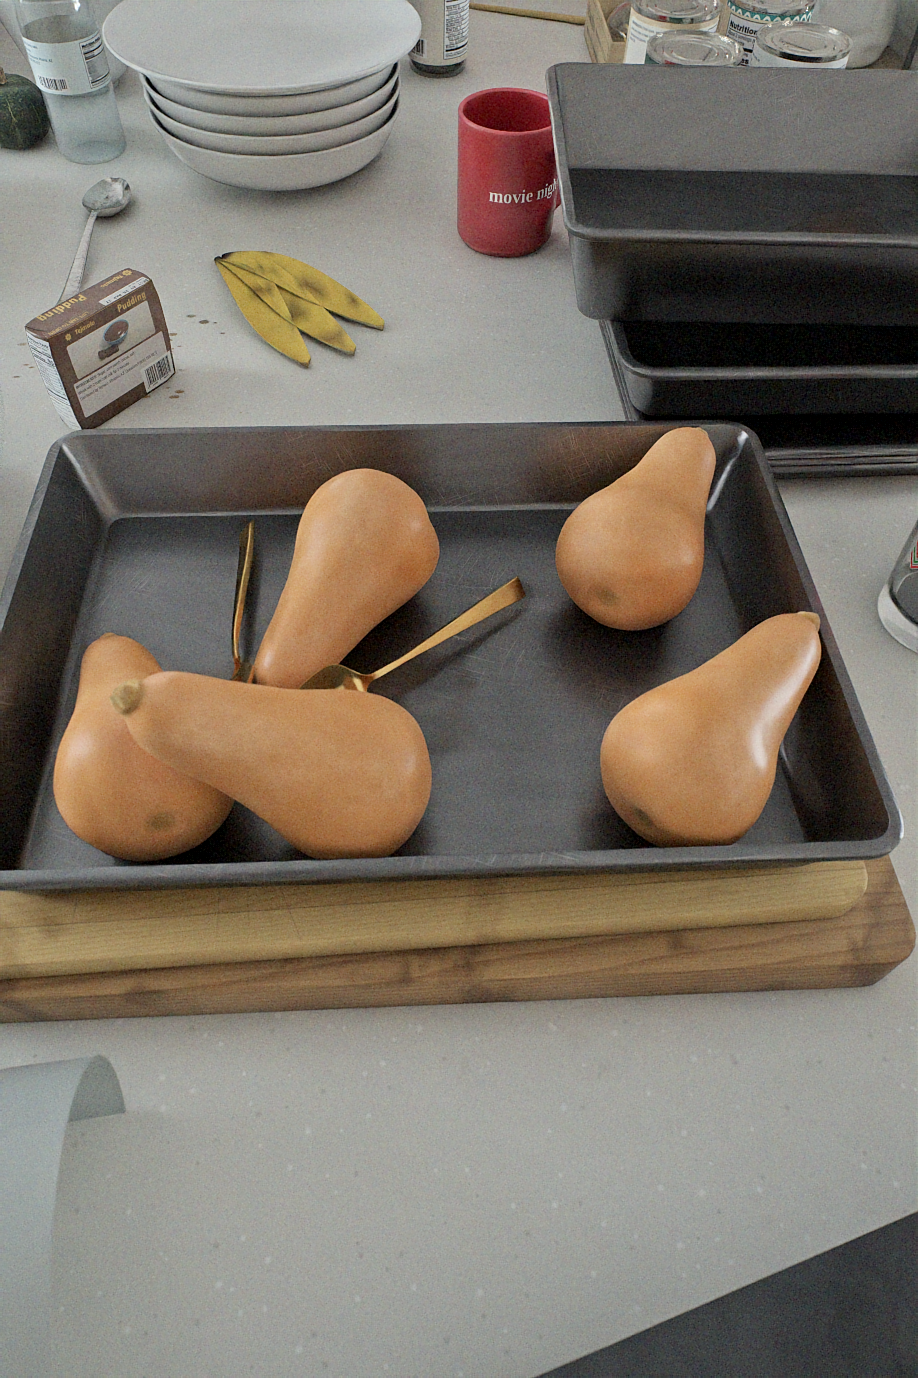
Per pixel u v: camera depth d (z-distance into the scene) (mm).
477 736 407
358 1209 340
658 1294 327
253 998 365
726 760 325
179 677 304
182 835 340
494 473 483
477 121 716
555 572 467
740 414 562
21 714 386
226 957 356
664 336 614
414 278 720
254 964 362
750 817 336
